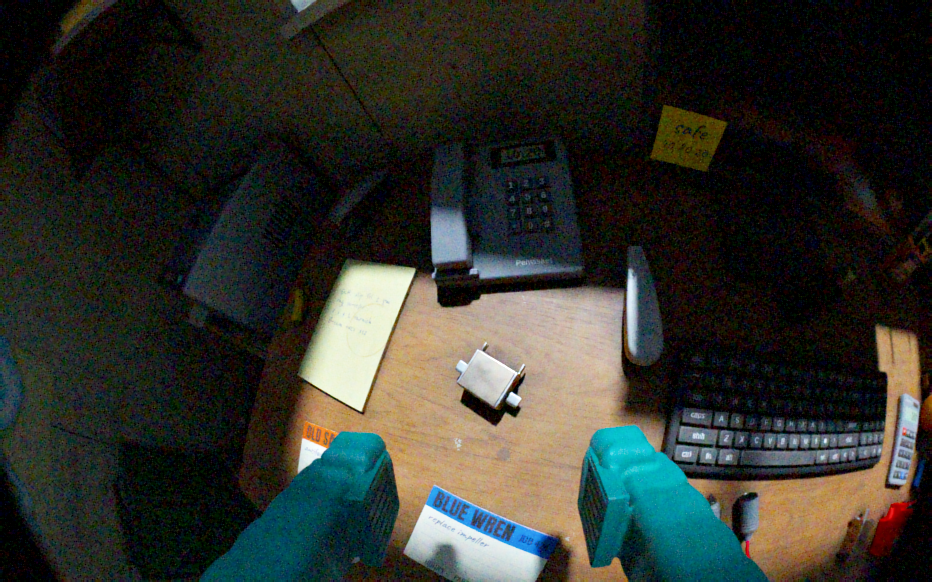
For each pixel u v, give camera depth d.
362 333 0.387
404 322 0.382
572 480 0.244
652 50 0.144
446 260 0.333
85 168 0.279
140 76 0.241
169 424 0.754
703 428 0.203
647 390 0.255
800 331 0.196
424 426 0.316
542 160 0.342
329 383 0.372
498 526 0.243
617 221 0.342
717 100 0.149
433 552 0.246
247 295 0.467
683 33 0.114
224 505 0.669
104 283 0.492
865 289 0.142
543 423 0.278
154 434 0.670
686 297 0.275
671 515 0.056
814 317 0.189
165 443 0.715
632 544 0.061
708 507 0.053
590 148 0.409
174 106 0.373
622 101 0.309
